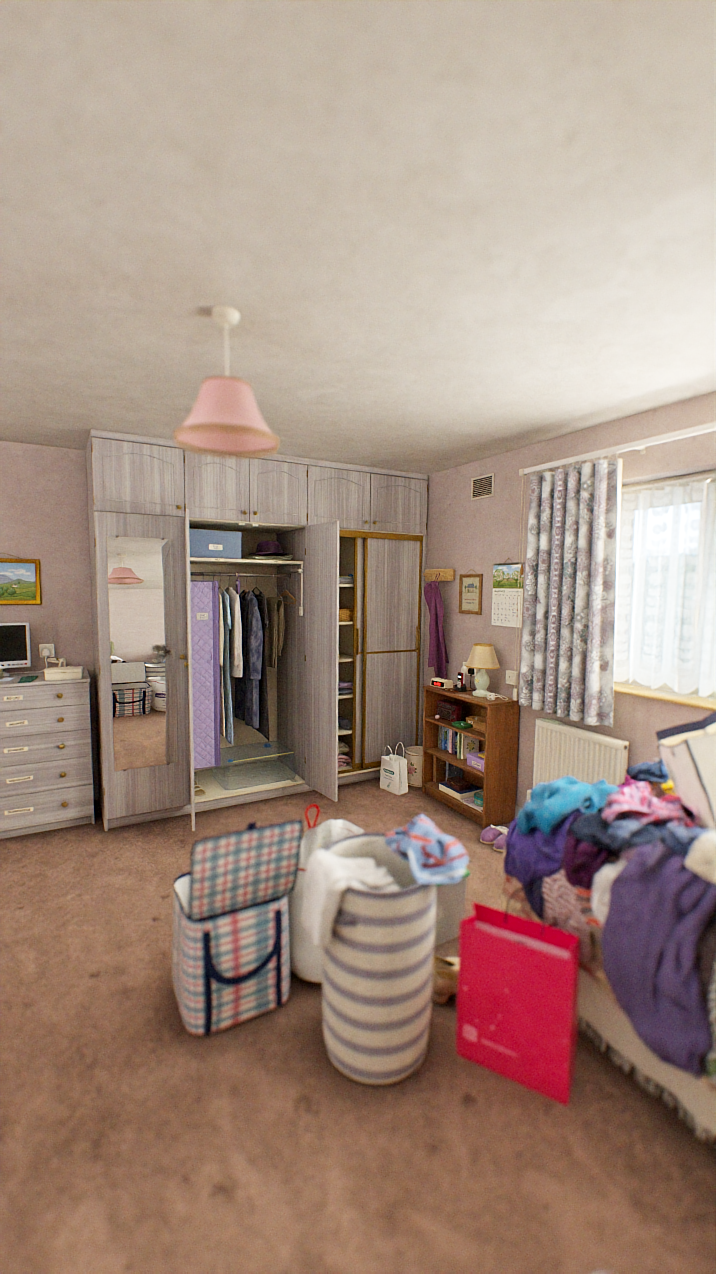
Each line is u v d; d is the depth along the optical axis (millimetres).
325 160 1148
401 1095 1653
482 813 3524
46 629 3660
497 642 3728
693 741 1802
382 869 1810
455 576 4095
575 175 1181
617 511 2779
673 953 1514
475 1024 1756
